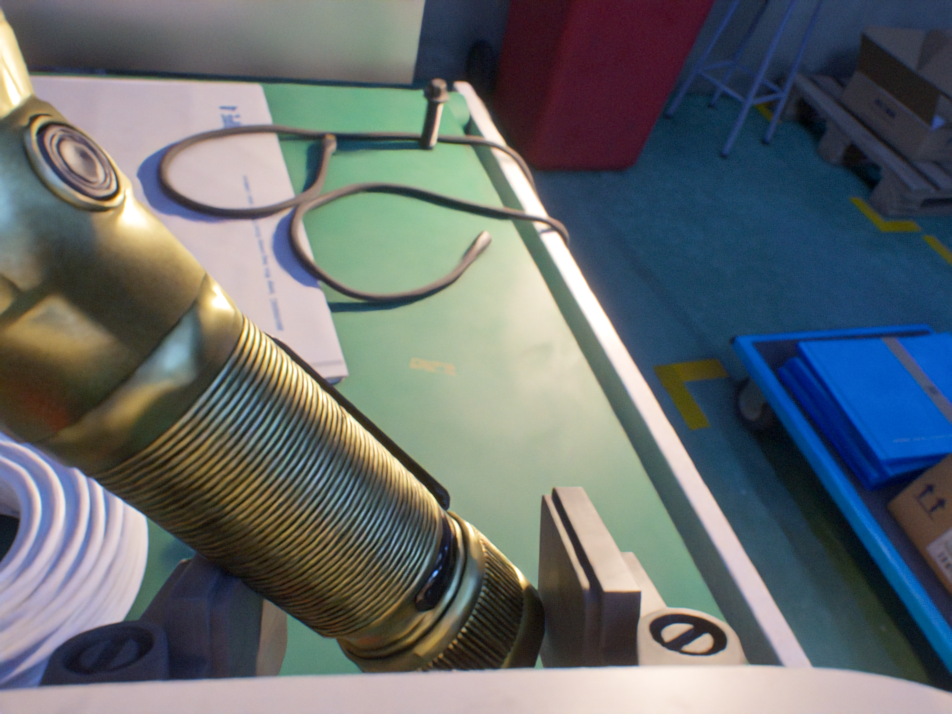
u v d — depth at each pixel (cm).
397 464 10.9
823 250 237.0
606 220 220.8
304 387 9.4
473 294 61.0
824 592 145.4
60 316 7.1
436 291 60.2
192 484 8.4
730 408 176.0
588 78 209.5
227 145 66.1
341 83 242.2
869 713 5.3
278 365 9.2
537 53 213.1
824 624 140.3
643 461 57.5
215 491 8.5
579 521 11.5
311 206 62.4
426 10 239.3
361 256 61.2
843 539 155.8
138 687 5.4
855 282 227.9
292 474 8.9
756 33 288.1
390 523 10.0
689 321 195.8
